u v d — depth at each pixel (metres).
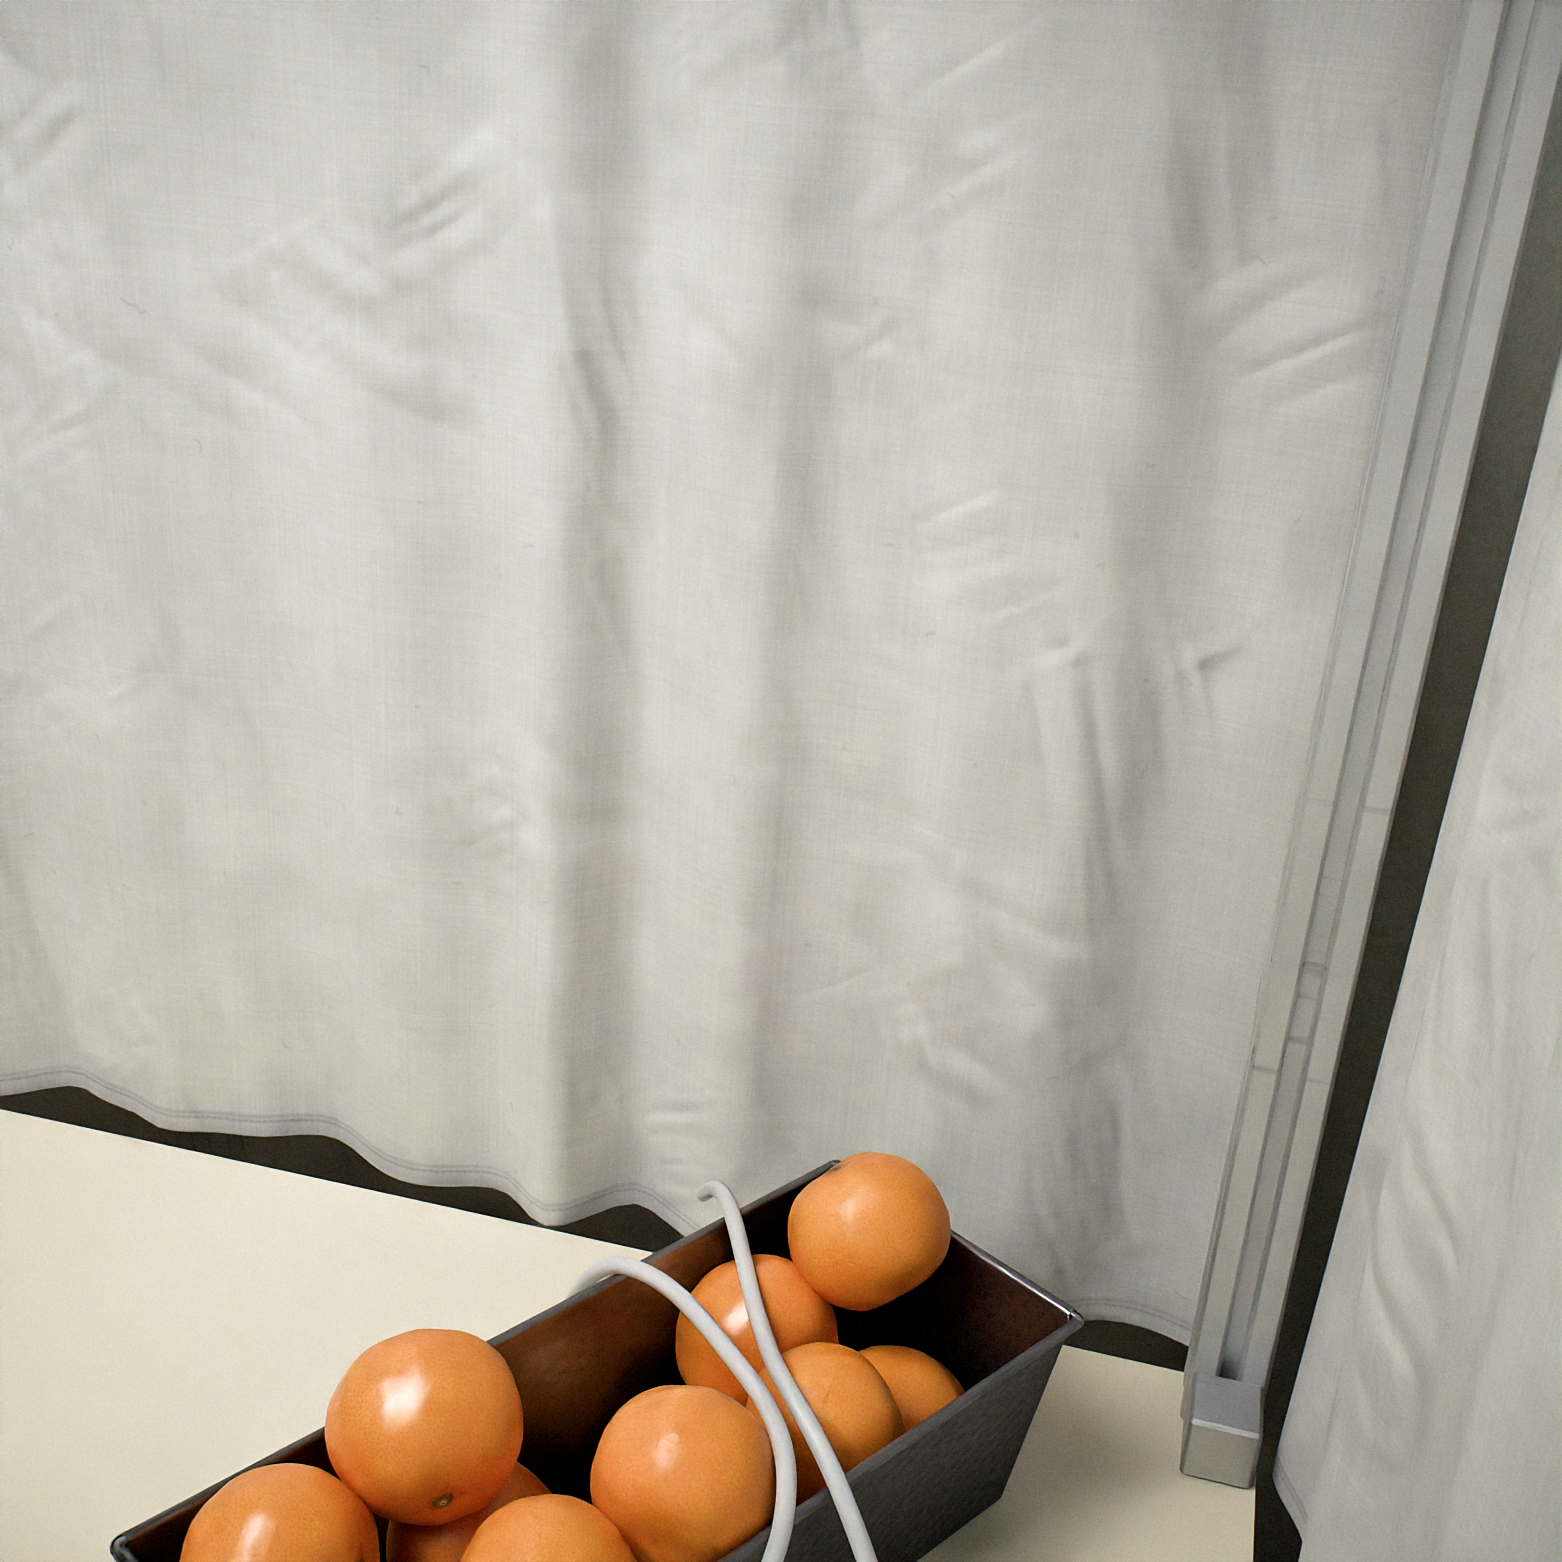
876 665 0.725
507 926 0.811
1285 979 0.678
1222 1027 0.746
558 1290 0.809
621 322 0.704
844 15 0.639
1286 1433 0.725
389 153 0.691
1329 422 0.649
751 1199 0.823
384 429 0.731
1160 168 0.630
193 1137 1.345
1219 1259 0.729
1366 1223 0.659
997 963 0.750
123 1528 0.678
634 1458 0.580
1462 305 0.586
